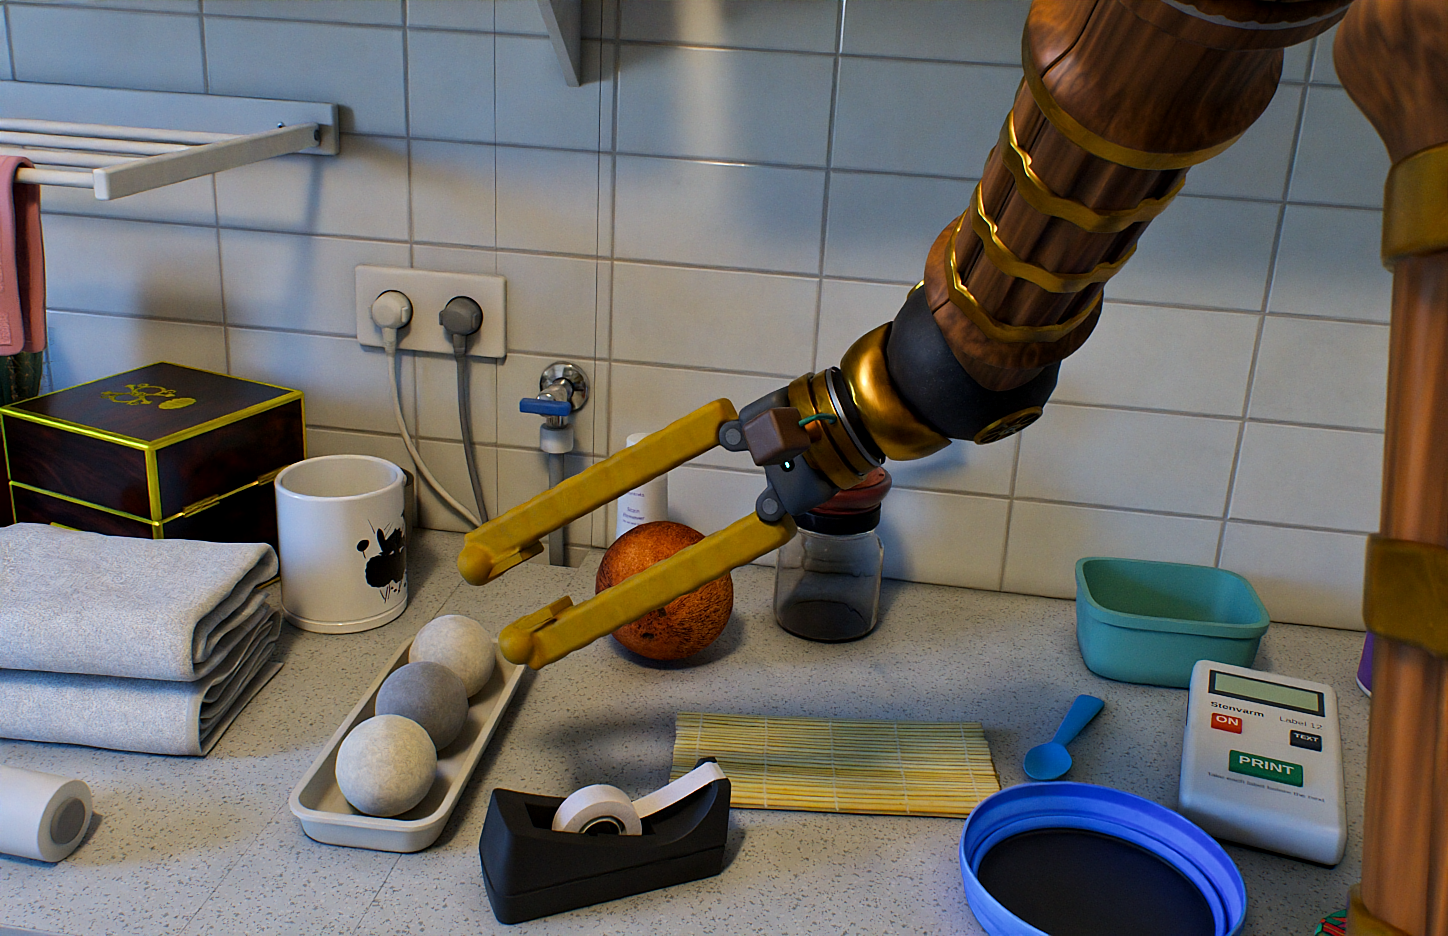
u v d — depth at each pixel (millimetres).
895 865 890
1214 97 425
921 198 1194
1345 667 1193
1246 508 1240
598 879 827
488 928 810
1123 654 1128
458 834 896
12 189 963
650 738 1021
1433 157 192
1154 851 909
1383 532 210
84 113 1269
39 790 834
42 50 1270
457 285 1273
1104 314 1203
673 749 1008
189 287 1326
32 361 1263
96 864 847
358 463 1208
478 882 850
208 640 969
